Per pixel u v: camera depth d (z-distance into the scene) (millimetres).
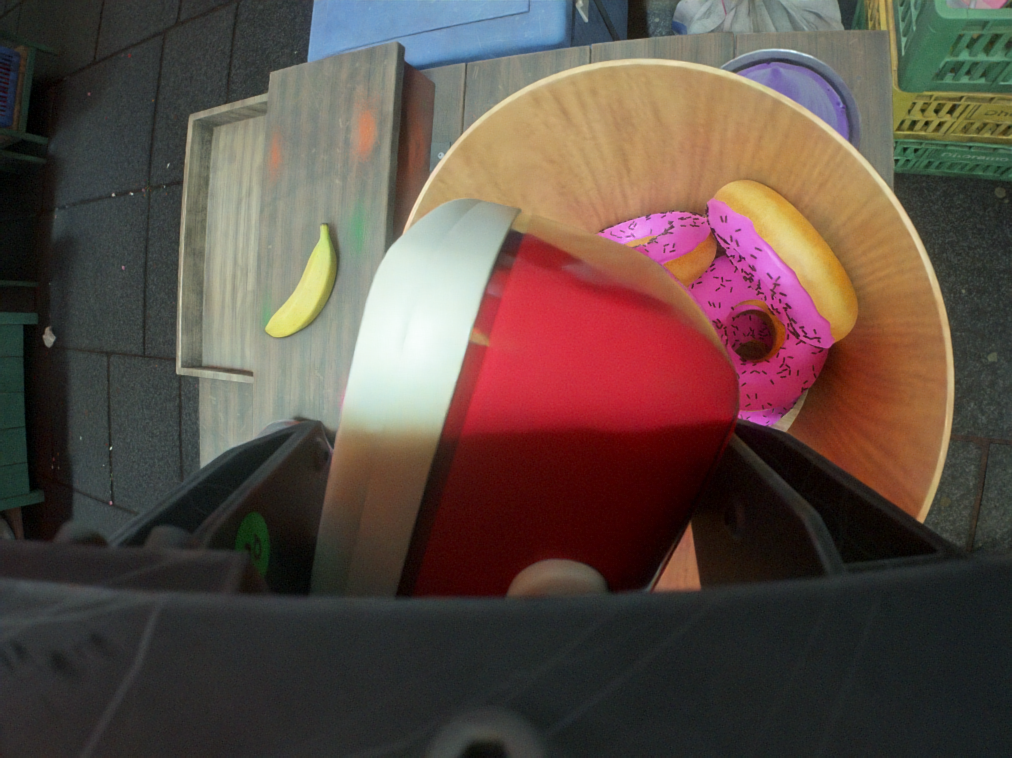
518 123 252
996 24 473
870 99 429
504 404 70
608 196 363
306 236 573
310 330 578
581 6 704
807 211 283
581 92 237
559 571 75
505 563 78
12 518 2366
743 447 78
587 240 97
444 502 75
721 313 354
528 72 553
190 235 724
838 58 436
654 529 76
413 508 75
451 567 78
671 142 285
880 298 248
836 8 784
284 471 81
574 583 74
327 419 576
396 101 527
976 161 862
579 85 231
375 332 69
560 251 83
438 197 272
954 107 790
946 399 181
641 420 70
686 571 308
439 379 69
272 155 588
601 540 75
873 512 72
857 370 309
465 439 71
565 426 70
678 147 290
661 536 77
